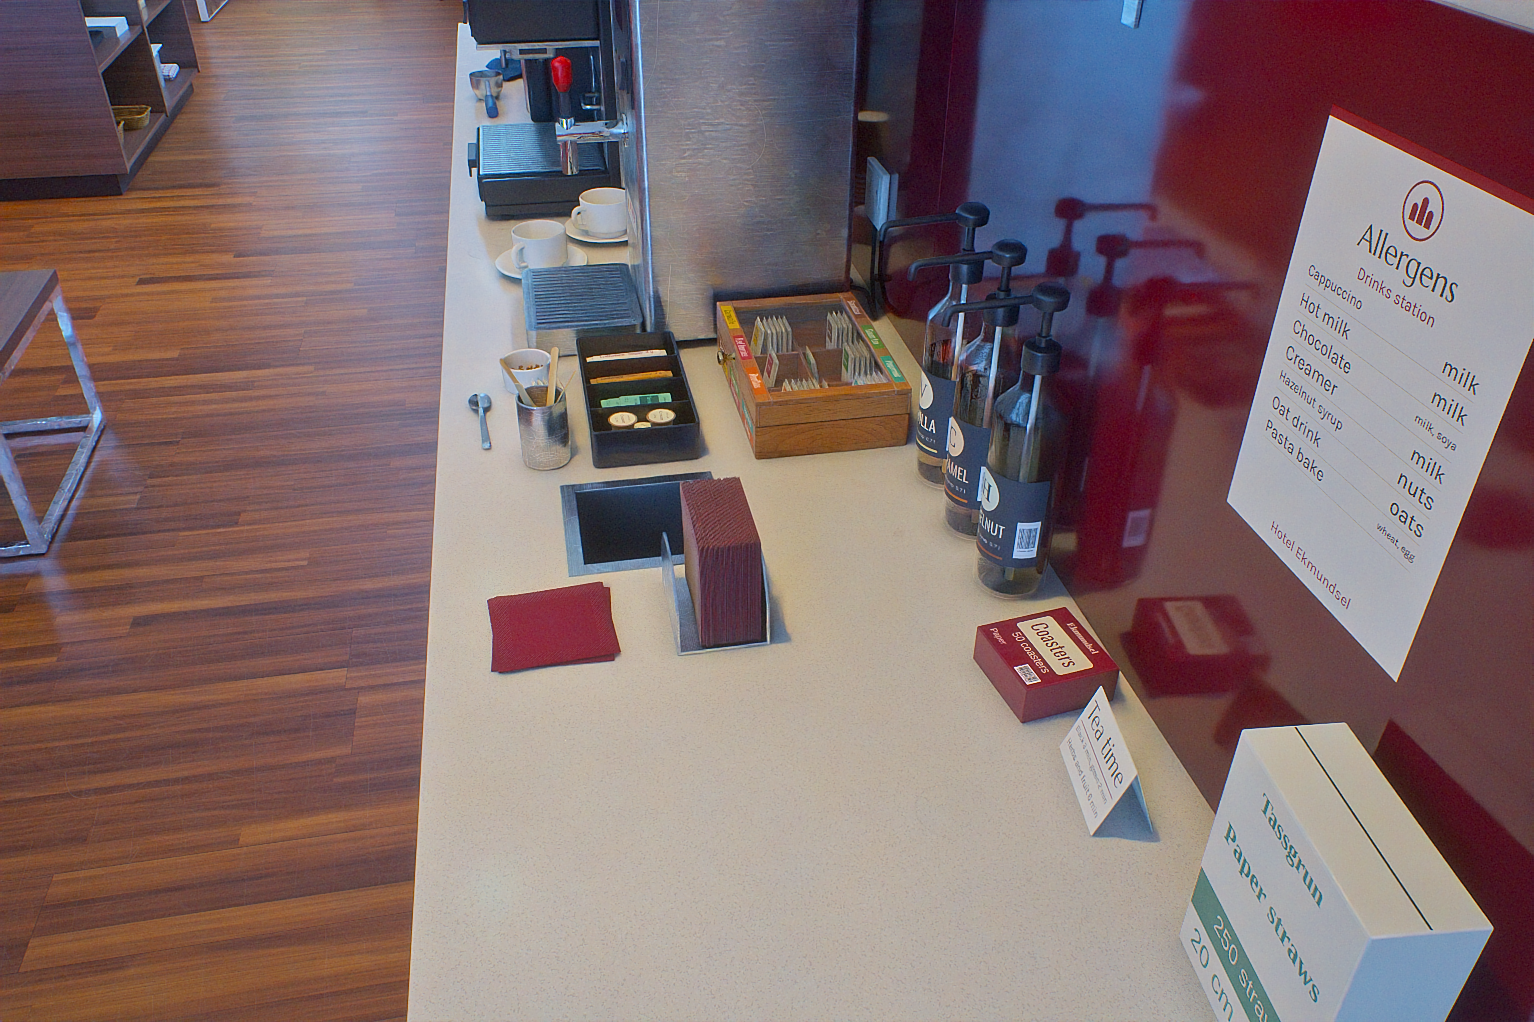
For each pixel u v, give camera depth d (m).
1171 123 0.960
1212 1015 0.853
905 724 1.090
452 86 6.175
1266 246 0.852
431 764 1.046
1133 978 0.876
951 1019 0.848
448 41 6.957
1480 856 0.710
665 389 1.547
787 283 1.676
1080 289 1.150
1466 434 0.685
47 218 4.601
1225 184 0.895
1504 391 0.655
